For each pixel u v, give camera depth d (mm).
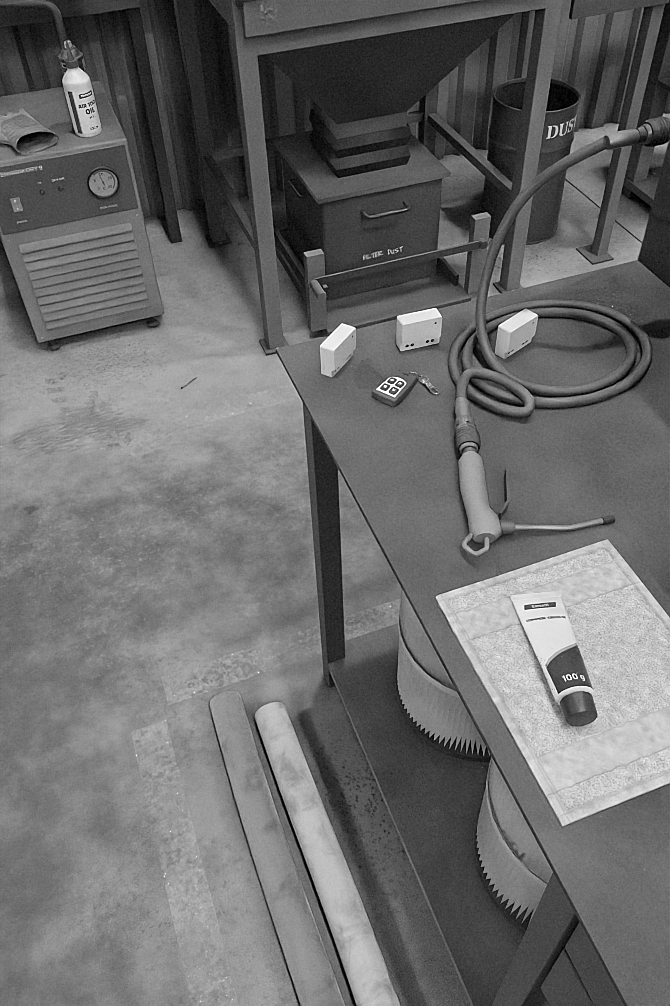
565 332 1197
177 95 2928
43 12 2421
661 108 2973
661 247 1266
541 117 2388
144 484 2242
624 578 893
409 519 964
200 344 2656
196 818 1625
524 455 1030
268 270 2416
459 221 3132
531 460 1024
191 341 2668
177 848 1587
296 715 1769
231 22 1947
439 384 1126
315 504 1387
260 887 1535
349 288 2734
